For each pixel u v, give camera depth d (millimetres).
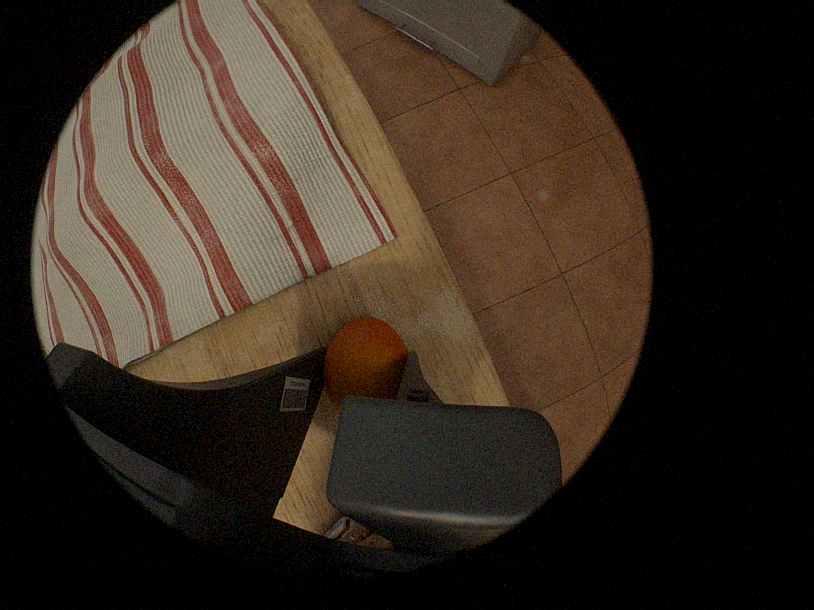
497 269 926
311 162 163
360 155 172
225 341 175
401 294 158
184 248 160
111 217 156
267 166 151
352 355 119
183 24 187
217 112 162
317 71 184
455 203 975
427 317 154
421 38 1051
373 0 1045
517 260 916
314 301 167
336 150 169
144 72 165
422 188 1002
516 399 867
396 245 162
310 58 187
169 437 61
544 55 963
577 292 865
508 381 879
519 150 950
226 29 178
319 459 156
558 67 948
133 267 165
